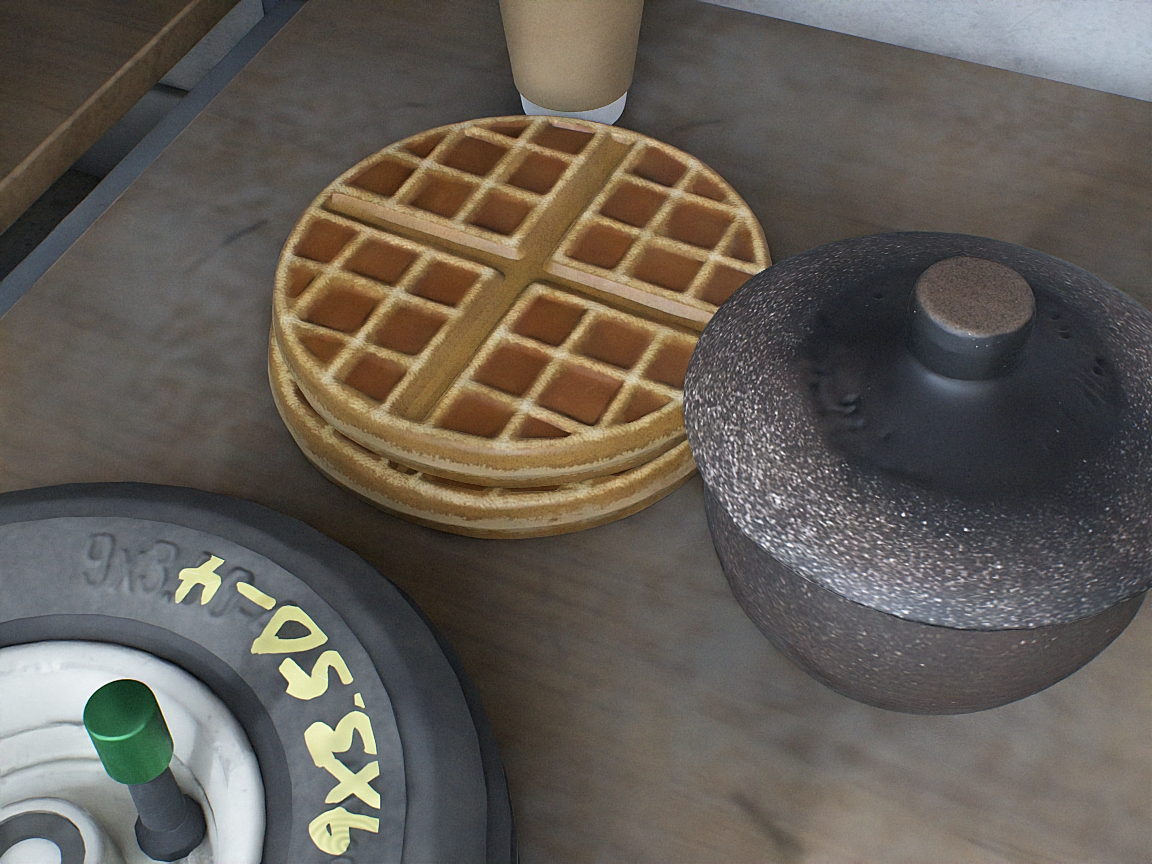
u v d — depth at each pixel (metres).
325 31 0.711
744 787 0.453
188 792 0.396
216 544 0.407
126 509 0.416
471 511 0.502
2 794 0.399
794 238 0.613
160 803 0.370
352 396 0.505
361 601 0.396
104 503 0.418
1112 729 0.464
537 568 0.507
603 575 0.504
